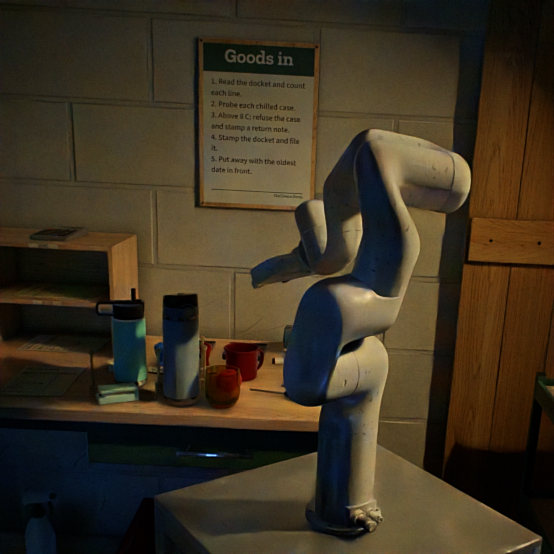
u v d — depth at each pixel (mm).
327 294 993
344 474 1145
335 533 1160
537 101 1953
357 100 2008
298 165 2047
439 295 2171
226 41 1952
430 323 2196
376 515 1162
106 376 1819
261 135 2023
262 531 1160
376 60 1978
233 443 1654
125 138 2034
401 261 1012
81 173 2061
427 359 2230
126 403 1656
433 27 1954
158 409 1632
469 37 1961
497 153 1992
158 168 2059
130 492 2358
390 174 978
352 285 1012
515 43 1910
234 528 1165
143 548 2193
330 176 1200
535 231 2040
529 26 1898
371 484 1180
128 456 1662
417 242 1019
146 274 2148
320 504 1182
